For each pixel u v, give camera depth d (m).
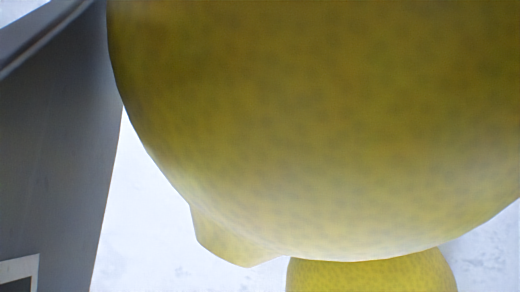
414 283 0.392
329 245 0.124
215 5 0.113
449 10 0.108
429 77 0.110
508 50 0.111
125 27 0.122
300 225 0.122
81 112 0.129
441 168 0.116
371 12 0.108
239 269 0.453
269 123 0.114
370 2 0.108
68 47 0.122
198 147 0.120
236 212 0.124
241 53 0.112
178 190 0.130
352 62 0.110
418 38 0.109
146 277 0.459
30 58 0.111
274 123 0.114
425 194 0.118
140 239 0.450
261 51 0.111
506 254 0.437
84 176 0.131
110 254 0.455
